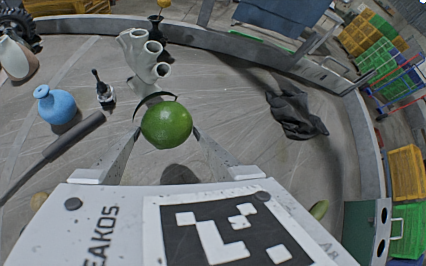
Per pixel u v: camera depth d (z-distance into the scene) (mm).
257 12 349
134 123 310
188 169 298
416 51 2215
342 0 226
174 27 383
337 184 360
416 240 507
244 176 74
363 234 242
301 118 372
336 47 2760
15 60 221
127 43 237
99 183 60
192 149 315
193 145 319
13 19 188
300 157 365
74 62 335
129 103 325
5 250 127
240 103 388
